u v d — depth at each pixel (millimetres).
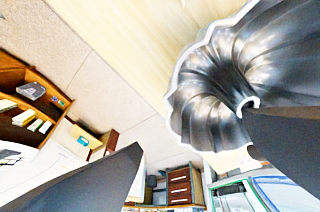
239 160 441
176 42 184
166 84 242
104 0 141
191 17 151
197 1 136
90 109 1472
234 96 152
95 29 169
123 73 230
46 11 756
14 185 890
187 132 225
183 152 2014
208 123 271
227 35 155
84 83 1213
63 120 1510
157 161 2288
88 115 1550
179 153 2041
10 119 1013
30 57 997
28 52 966
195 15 148
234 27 140
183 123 238
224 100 179
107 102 1380
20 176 920
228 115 265
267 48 157
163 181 2966
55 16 767
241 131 231
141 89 253
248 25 141
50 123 1027
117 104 1392
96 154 1531
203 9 142
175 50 194
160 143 1858
